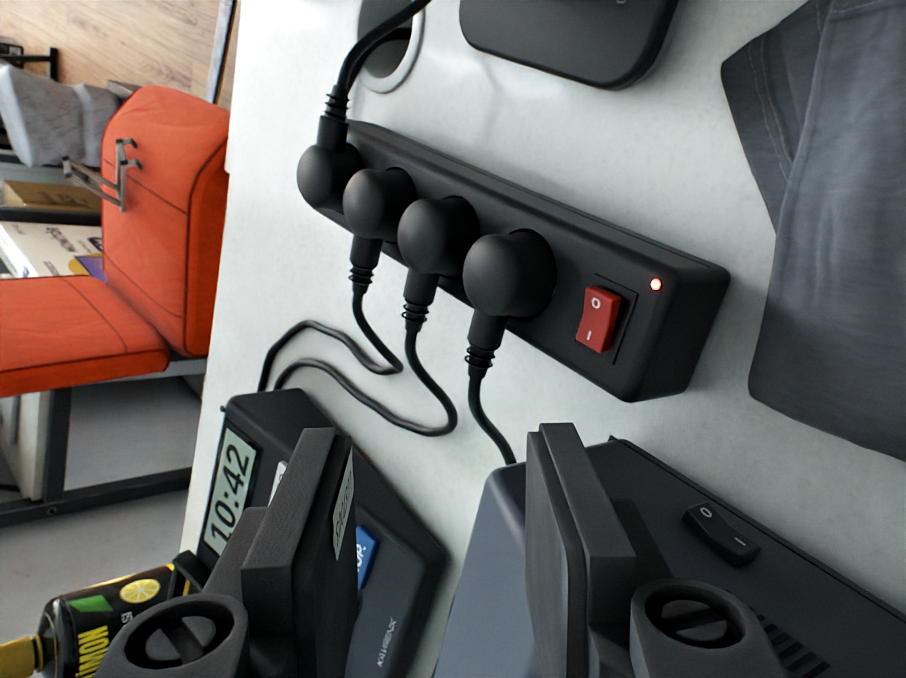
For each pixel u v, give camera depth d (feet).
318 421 1.618
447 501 1.375
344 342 1.577
